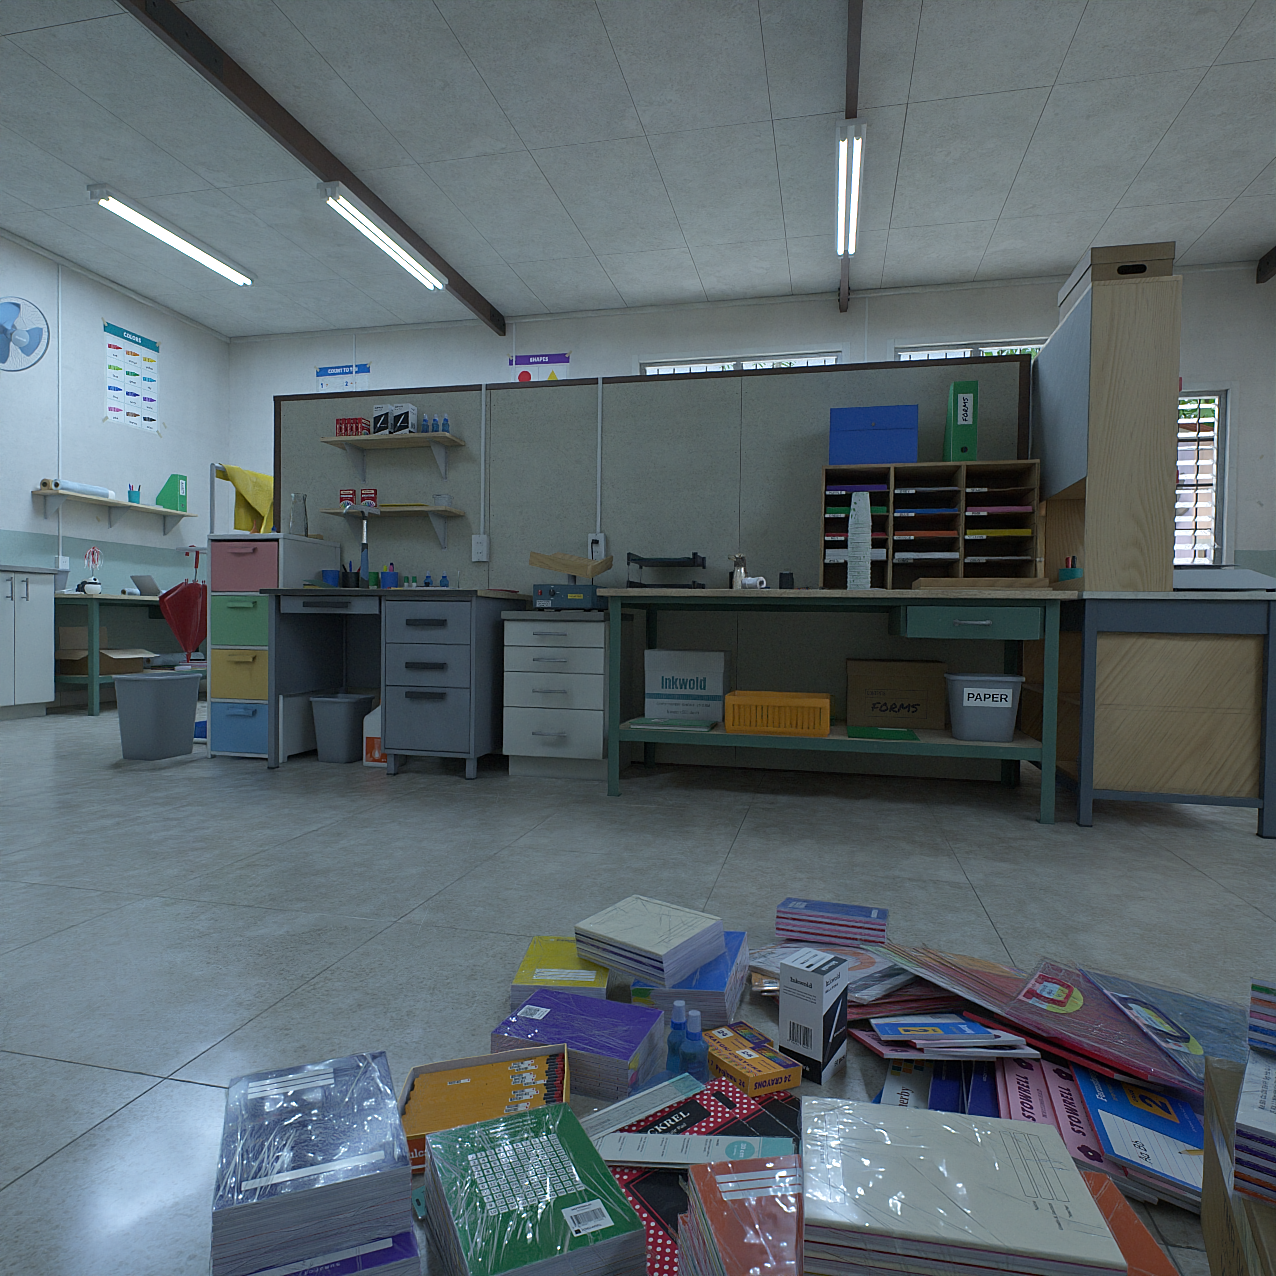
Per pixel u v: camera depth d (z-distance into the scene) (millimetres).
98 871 1998
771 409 3467
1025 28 3273
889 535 3048
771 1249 602
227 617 3572
